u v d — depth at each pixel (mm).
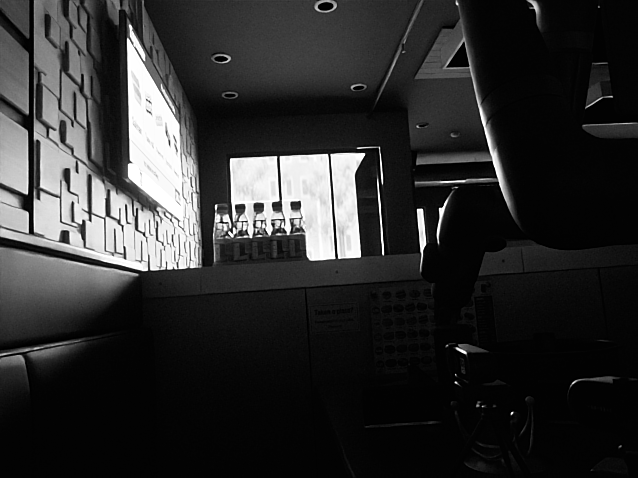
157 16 3740
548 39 851
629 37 640
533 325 1426
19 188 971
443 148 7692
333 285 1382
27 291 732
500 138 670
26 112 1014
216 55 4355
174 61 4430
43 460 673
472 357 467
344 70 4841
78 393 795
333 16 3909
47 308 790
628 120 5986
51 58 2000
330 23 4004
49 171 1899
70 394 765
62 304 845
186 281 1351
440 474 613
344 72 4884
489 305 1408
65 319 853
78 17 2309
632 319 1451
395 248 5792
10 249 694
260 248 1549
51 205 1930
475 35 729
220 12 3748
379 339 1371
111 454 921
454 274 942
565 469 600
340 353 1372
